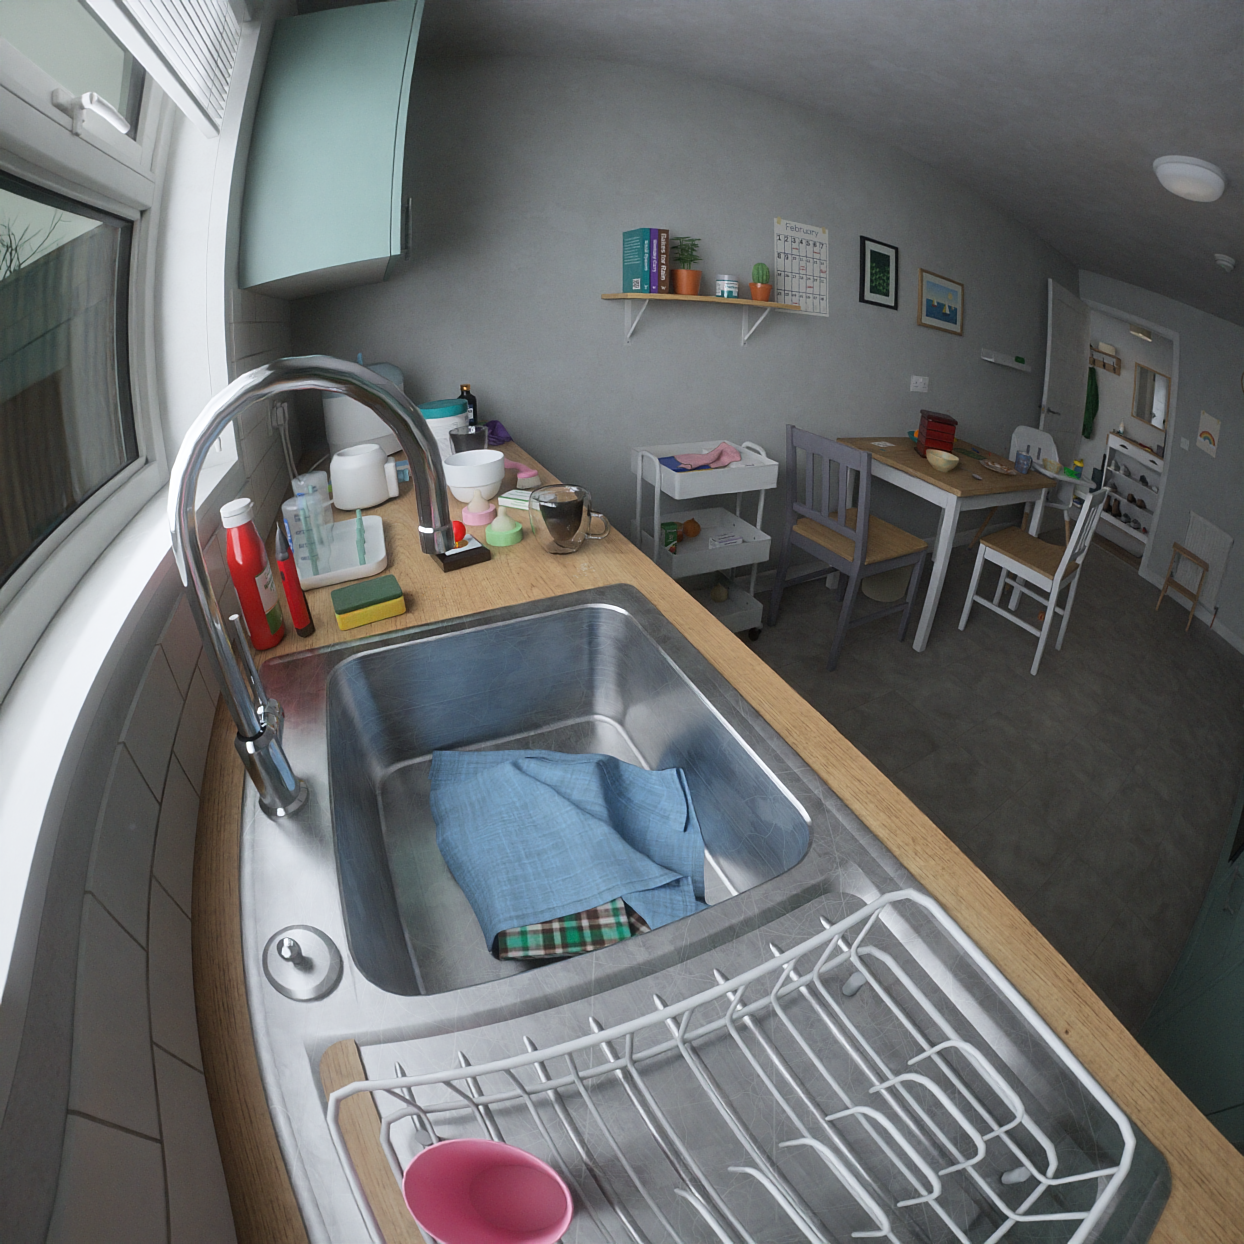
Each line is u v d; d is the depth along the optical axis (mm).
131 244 464
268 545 954
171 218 520
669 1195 183
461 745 758
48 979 102
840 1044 272
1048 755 1655
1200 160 447
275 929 325
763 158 1687
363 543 883
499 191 1461
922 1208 132
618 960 339
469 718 747
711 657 653
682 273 1710
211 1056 208
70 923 148
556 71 1245
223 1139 148
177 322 642
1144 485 3641
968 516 3231
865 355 2336
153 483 686
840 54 962
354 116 653
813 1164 191
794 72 1212
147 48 150
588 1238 151
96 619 353
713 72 1334
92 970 142
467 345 1701
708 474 1831
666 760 687
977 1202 119
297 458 1483
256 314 910
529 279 1666
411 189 1341
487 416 1849
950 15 498
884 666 2184
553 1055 205
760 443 2341
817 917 367
